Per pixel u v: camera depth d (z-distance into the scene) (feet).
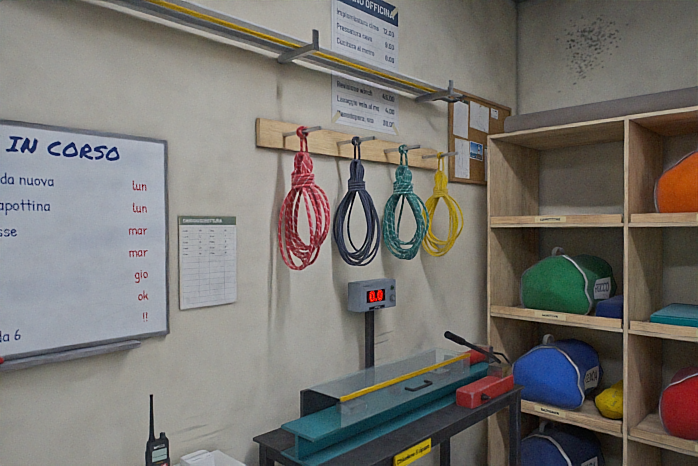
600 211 9.694
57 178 4.417
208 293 5.531
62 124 4.505
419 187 8.330
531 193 10.240
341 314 7.051
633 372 7.756
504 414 9.495
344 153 6.949
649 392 8.423
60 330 4.444
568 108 8.498
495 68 10.119
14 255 4.192
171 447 5.269
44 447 4.426
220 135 5.652
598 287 8.585
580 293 8.263
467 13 9.347
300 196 6.076
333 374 6.950
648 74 9.094
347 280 7.131
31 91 4.331
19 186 4.213
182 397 5.353
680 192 7.276
